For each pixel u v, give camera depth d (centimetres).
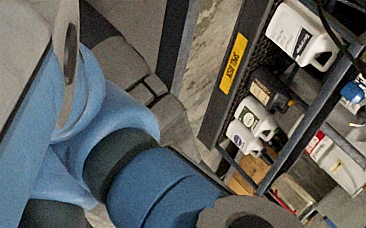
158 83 24.3
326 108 269.7
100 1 29.4
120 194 10.2
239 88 300.5
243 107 321.2
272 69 318.5
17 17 5.2
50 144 12.1
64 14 6.3
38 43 5.3
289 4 245.8
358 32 279.7
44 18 5.9
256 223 9.0
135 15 32.9
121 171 10.4
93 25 25.8
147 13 33.7
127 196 10.0
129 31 33.8
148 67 25.6
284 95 285.6
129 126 11.6
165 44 37.8
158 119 23.7
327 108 270.0
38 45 5.3
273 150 417.6
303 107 313.4
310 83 333.9
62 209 11.8
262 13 246.2
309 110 259.9
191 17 33.9
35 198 11.8
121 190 10.2
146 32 35.4
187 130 26.0
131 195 10.0
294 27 244.2
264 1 241.0
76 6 7.3
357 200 374.4
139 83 24.5
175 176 9.9
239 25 264.3
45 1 6.0
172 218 9.4
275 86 287.3
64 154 11.7
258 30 255.2
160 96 24.3
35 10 5.7
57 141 11.5
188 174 10.1
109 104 11.6
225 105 314.0
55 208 11.8
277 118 352.0
